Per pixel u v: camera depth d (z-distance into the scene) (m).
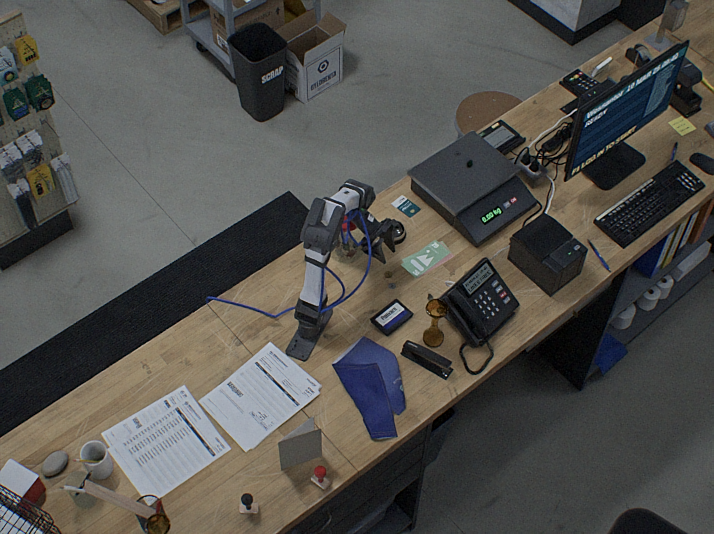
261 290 3.105
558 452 3.837
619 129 3.272
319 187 4.617
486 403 3.963
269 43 4.714
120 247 4.392
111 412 2.840
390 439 2.810
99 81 5.021
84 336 4.103
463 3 5.431
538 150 3.479
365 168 4.691
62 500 2.672
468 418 3.922
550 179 3.390
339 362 2.954
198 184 4.616
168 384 2.900
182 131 4.816
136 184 4.611
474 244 3.204
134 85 5.005
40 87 3.639
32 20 5.310
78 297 4.228
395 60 5.140
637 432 3.891
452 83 5.046
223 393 2.878
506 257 3.198
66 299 4.220
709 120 3.593
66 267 4.321
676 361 4.089
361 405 2.850
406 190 3.357
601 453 3.835
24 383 3.961
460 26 5.313
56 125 4.833
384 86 5.023
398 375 2.909
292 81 4.894
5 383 3.958
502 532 3.638
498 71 5.108
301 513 2.671
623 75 3.722
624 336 4.042
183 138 4.788
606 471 3.789
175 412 2.844
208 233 4.446
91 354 4.052
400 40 5.234
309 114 4.896
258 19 4.731
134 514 2.655
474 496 3.724
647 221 3.272
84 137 4.786
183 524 2.643
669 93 3.376
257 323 3.033
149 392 2.883
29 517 2.554
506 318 3.042
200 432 2.808
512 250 3.134
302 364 2.950
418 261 3.177
